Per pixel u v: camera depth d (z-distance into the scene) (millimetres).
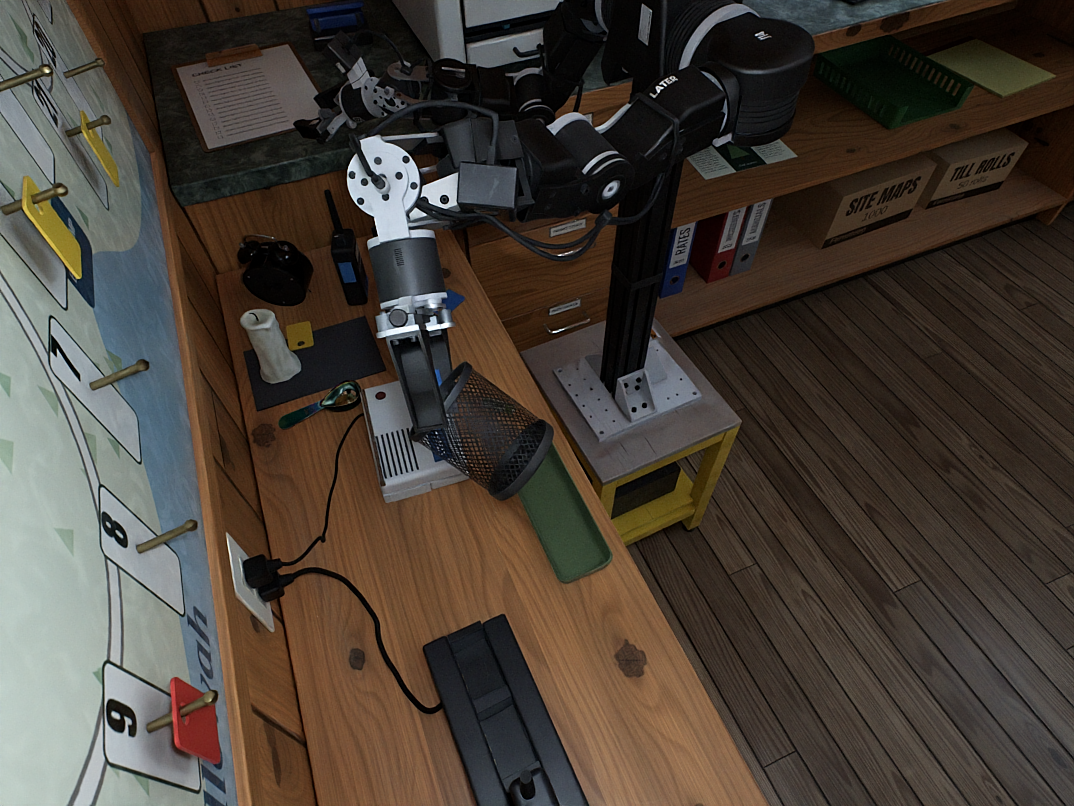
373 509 870
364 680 741
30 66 558
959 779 1344
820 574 1601
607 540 838
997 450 1807
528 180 595
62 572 331
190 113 1159
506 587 803
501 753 677
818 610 1549
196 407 650
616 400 1315
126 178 735
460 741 646
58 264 461
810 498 1726
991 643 1502
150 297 657
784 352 2031
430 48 1229
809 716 1413
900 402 1909
